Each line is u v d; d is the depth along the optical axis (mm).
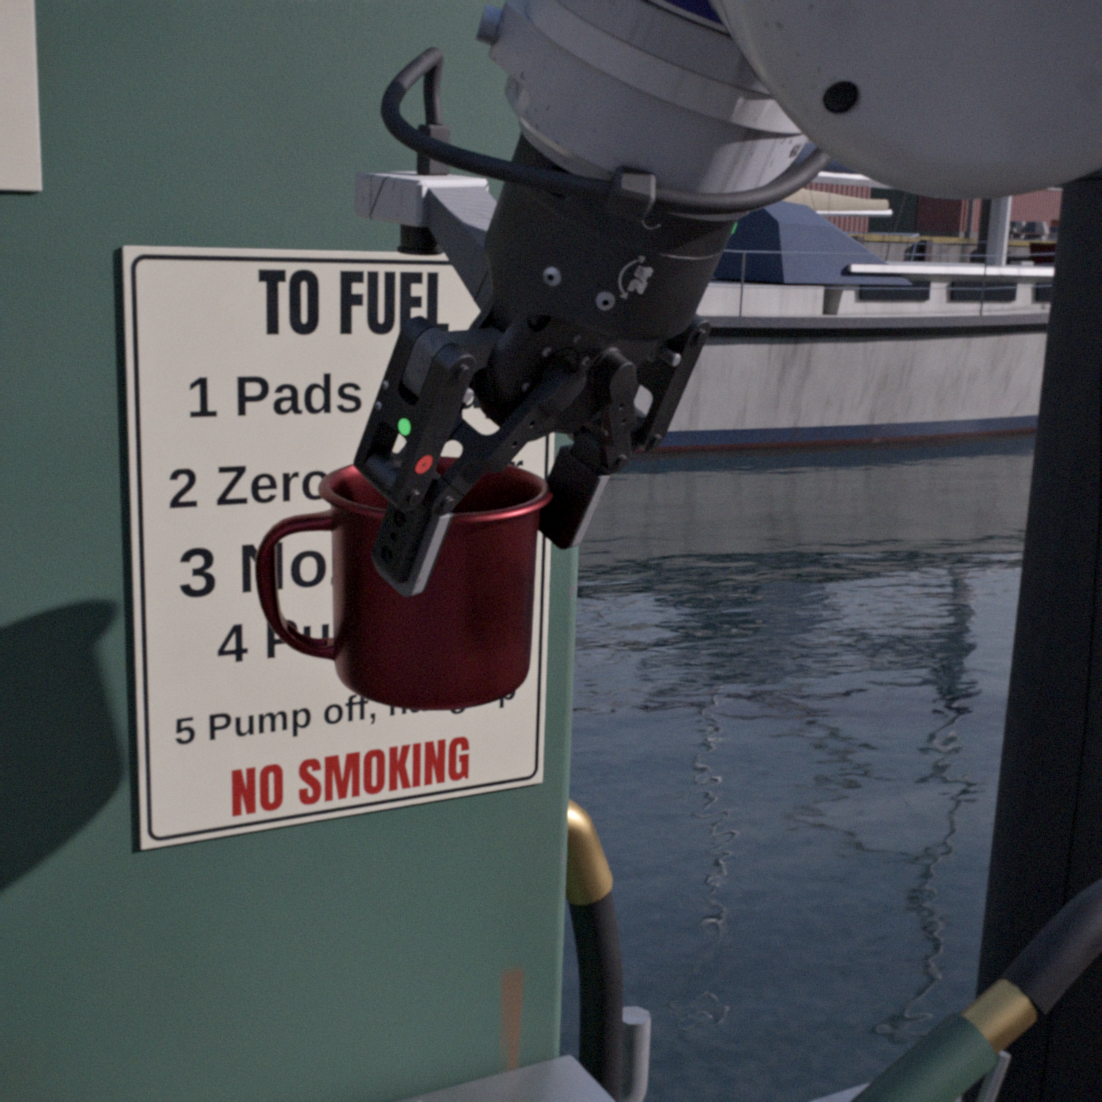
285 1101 696
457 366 442
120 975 643
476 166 427
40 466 581
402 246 531
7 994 620
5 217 556
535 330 463
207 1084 674
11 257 560
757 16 246
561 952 758
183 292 591
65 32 552
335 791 672
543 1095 733
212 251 593
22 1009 625
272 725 650
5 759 599
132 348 586
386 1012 713
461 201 512
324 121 606
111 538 600
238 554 626
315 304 618
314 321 620
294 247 611
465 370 444
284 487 629
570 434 557
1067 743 1860
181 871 646
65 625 599
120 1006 646
